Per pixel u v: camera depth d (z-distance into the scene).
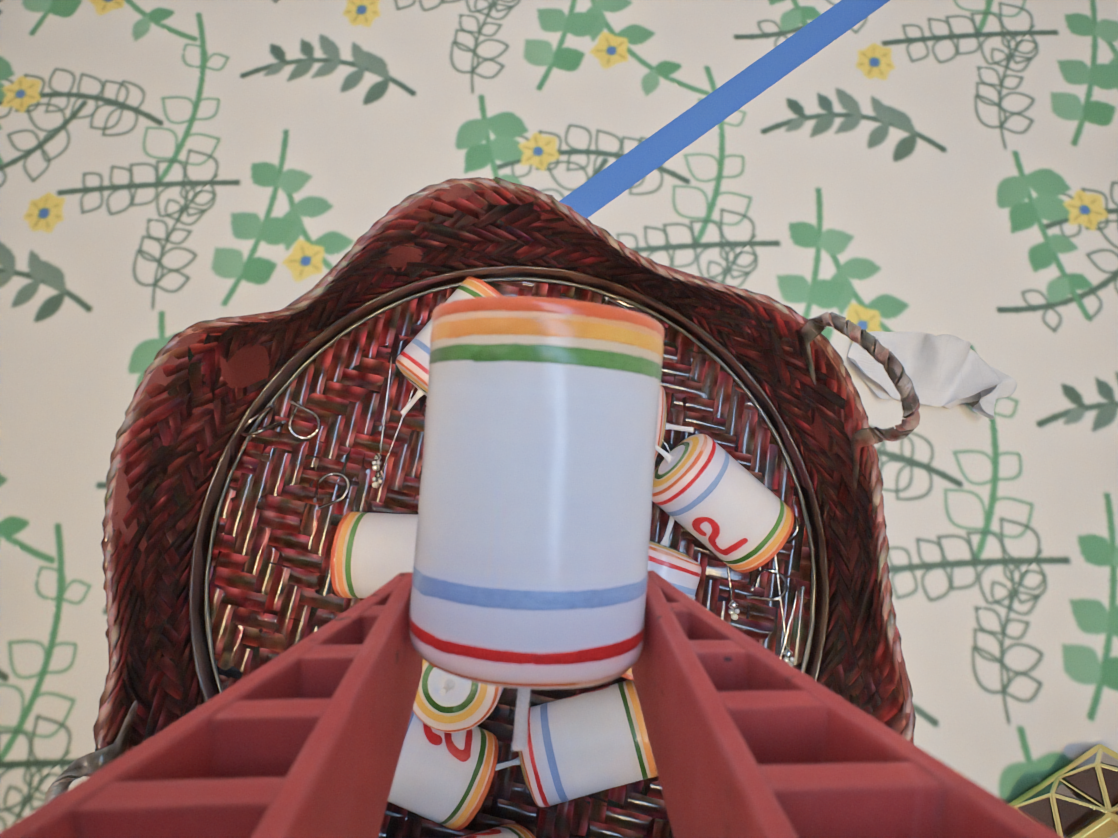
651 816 0.292
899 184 0.358
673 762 0.086
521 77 0.373
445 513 0.093
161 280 0.351
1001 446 0.329
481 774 0.263
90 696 0.309
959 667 0.308
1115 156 0.360
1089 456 0.327
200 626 0.307
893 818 0.061
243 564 0.316
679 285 0.307
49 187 0.362
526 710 0.107
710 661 0.088
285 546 0.318
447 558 0.092
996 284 0.346
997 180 0.358
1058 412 0.332
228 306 0.348
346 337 0.339
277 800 0.057
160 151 0.366
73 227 0.357
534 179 0.361
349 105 0.371
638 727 0.263
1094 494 0.324
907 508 0.323
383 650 0.088
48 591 0.319
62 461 0.332
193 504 0.307
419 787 0.253
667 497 0.276
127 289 0.350
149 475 0.275
